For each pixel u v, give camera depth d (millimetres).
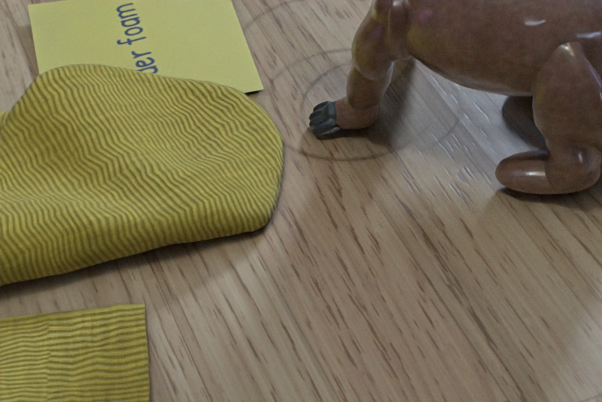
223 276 403
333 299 393
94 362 375
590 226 409
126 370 372
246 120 447
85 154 429
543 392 363
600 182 423
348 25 494
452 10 392
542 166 414
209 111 453
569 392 362
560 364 370
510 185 417
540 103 394
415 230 412
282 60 480
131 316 387
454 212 417
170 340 385
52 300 400
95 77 454
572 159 402
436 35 397
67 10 507
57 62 485
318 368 374
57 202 409
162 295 398
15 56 492
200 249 412
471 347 376
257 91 468
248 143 436
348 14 499
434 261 402
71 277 406
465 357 374
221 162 425
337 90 466
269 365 376
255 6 507
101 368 373
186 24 497
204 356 380
